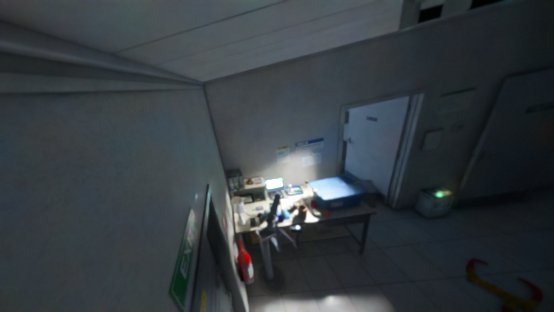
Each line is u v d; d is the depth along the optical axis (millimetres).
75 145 232
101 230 245
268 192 2451
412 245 2161
